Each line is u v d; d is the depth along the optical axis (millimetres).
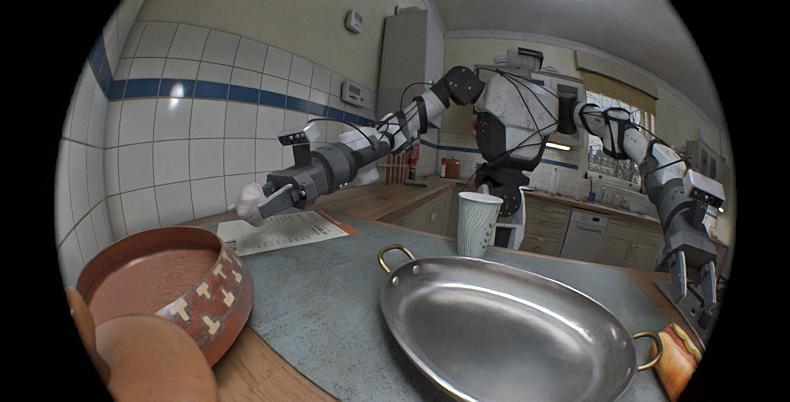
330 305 202
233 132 442
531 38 1583
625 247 1135
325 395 101
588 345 116
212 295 101
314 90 678
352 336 163
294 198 269
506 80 468
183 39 195
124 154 155
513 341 152
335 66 745
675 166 100
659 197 134
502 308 204
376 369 130
